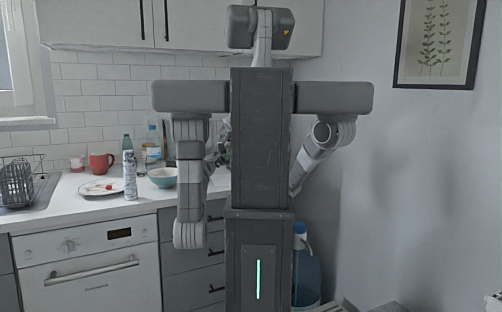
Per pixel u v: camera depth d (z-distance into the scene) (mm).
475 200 1023
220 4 1380
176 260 1232
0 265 978
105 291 1143
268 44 799
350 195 1556
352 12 1442
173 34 1320
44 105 1516
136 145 1652
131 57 1561
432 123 1135
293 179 1032
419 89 1171
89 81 1503
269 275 733
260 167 697
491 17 938
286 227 709
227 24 805
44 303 1061
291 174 1030
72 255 1066
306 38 1600
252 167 698
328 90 736
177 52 1389
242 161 696
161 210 1166
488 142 974
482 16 945
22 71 1438
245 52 1473
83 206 1074
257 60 806
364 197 1471
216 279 1328
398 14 1225
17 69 1429
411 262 1265
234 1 1404
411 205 1243
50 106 1459
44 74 1426
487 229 997
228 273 738
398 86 1223
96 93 1525
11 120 1390
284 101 665
